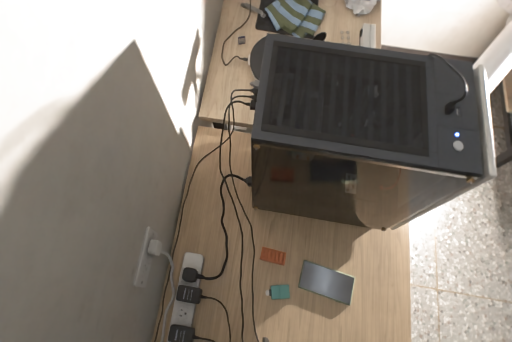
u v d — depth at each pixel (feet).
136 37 1.820
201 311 2.793
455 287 5.175
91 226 1.598
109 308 1.914
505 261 5.306
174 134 2.724
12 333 1.159
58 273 1.382
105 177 1.674
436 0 5.281
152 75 2.110
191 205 3.094
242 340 2.707
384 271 2.902
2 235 1.059
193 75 3.073
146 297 2.541
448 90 1.858
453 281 5.205
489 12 5.315
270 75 1.881
